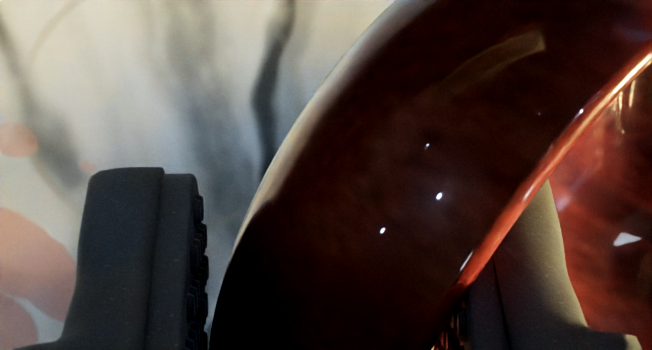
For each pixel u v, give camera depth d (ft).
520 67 0.520
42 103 1.299
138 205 0.560
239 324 0.572
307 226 0.545
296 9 1.295
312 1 1.294
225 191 1.347
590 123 0.515
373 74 0.543
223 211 1.354
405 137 0.528
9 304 1.360
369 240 0.531
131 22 1.283
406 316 0.527
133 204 0.561
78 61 1.290
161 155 1.328
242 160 1.339
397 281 0.527
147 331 0.506
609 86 0.515
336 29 1.306
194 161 1.334
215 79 1.309
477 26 0.530
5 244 1.340
